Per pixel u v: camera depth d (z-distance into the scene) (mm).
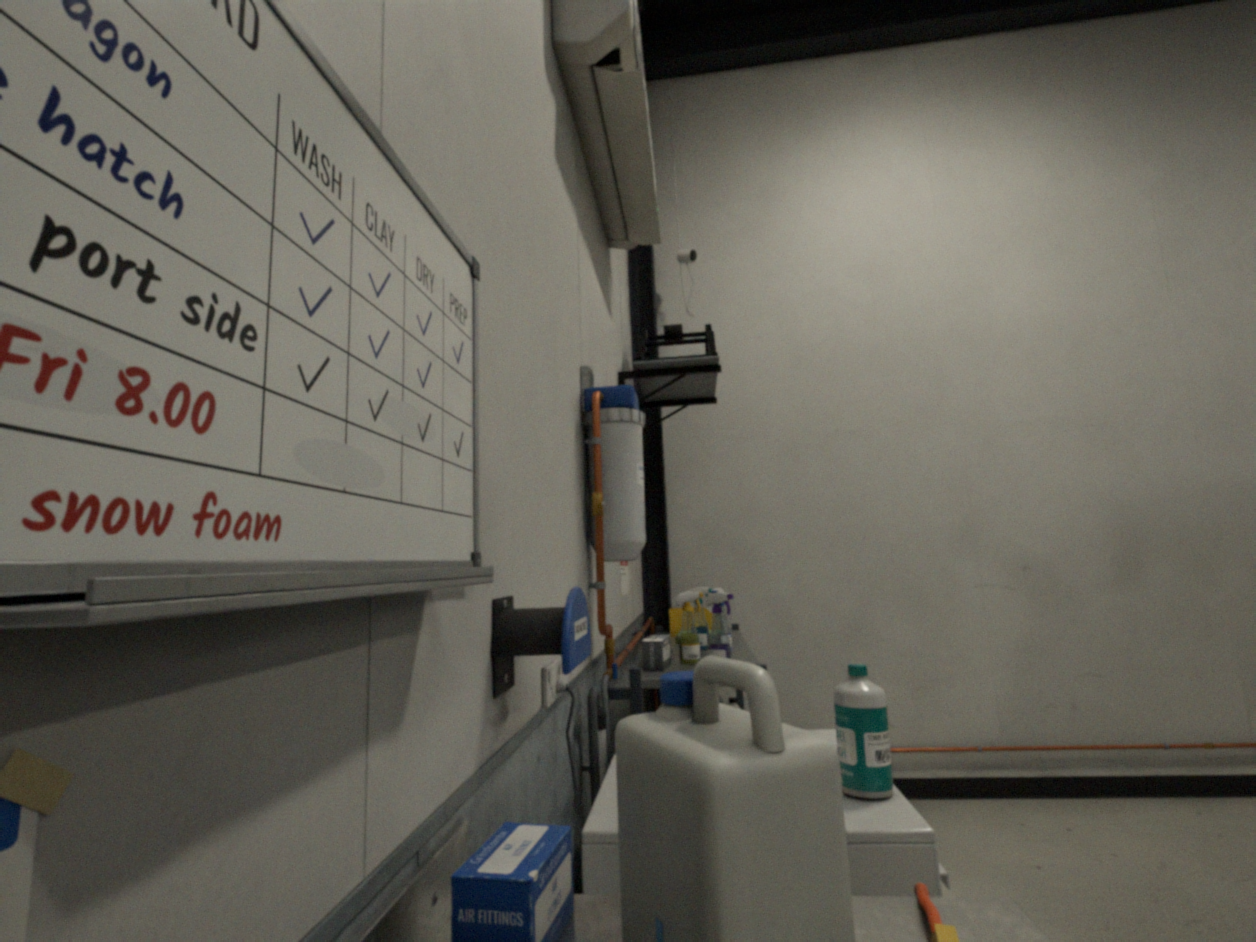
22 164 281
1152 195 3662
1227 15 3782
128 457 326
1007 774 3281
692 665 2171
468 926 589
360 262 574
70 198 302
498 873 599
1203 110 3709
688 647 2185
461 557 780
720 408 3729
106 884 316
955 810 3143
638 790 576
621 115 1897
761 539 3590
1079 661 3329
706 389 3197
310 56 510
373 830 565
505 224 1122
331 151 536
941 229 3758
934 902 682
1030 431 3532
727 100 4027
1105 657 3320
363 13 638
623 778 605
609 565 2212
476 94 996
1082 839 2777
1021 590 3411
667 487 3690
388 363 617
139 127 344
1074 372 3557
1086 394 3532
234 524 398
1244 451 3404
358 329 564
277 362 449
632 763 589
